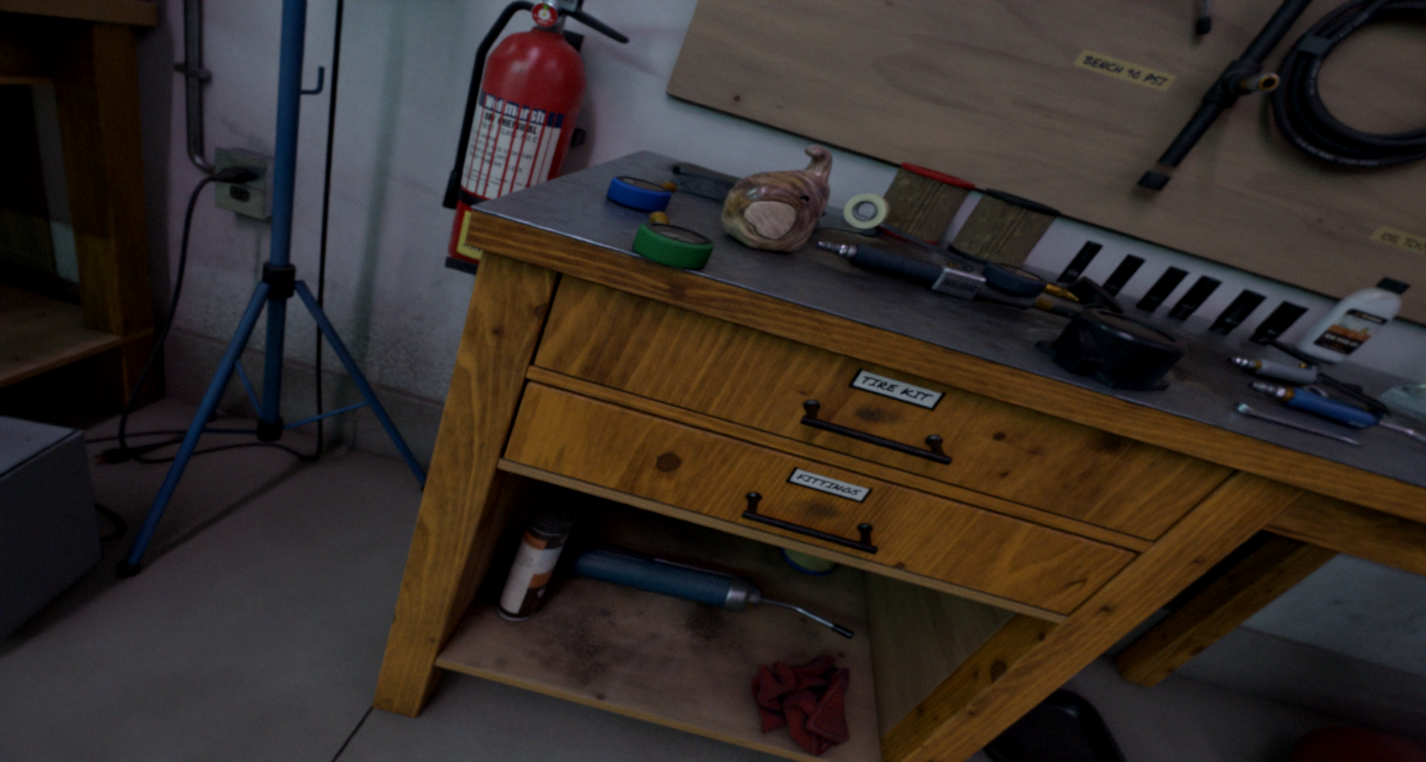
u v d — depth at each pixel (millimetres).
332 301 1298
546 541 875
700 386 611
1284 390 671
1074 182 1013
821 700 942
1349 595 1395
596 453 667
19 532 841
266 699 937
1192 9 884
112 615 984
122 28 1006
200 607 1033
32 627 938
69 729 839
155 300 1344
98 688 891
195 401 1444
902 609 1080
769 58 971
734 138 1053
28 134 1177
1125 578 675
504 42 912
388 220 1194
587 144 1084
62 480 881
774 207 623
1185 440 564
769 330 554
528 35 907
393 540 1260
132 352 1302
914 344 546
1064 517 647
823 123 1010
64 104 1033
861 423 613
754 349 585
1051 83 947
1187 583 669
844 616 1175
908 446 577
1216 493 610
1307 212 998
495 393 642
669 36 987
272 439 1209
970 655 853
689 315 574
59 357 1162
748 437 638
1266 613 1447
